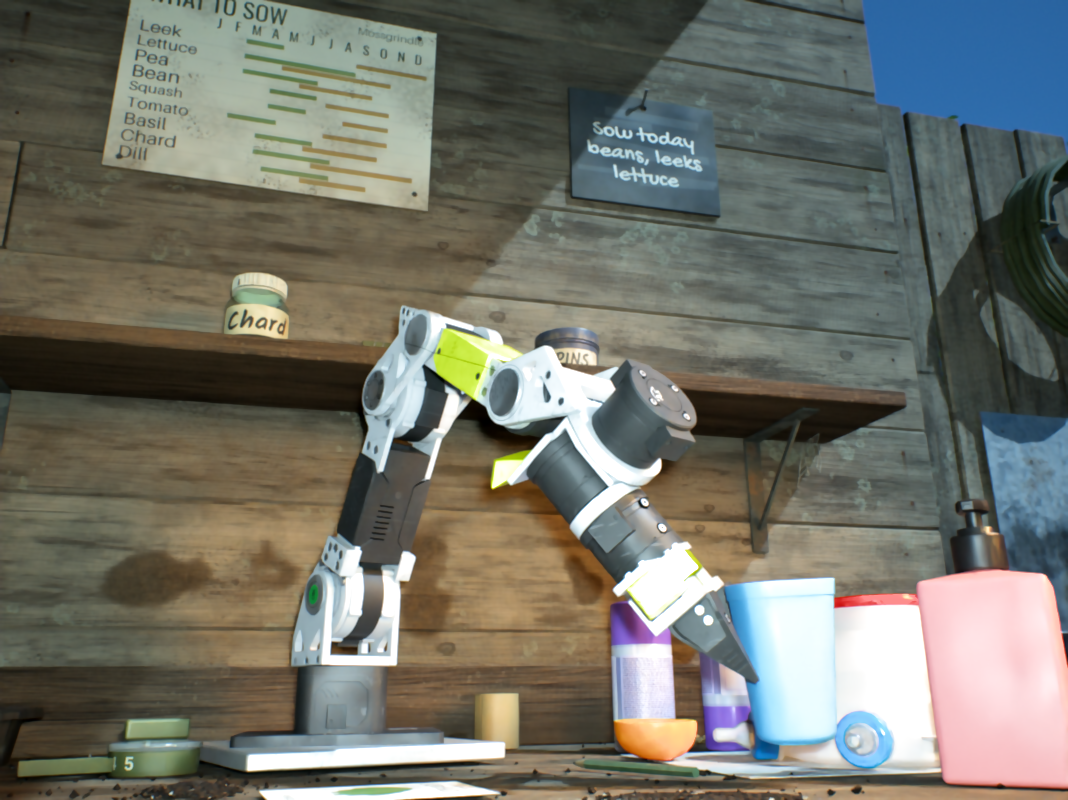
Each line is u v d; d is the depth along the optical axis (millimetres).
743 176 1440
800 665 569
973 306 1607
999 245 1600
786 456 1202
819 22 1584
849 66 1572
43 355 950
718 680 929
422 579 1121
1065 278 1517
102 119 1188
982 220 1675
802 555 1269
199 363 978
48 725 944
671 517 1235
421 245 1256
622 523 604
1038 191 1564
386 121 1292
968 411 1536
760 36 1538
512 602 1142
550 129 1369
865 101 1559
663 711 895
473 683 1069
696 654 1186
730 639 564
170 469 1081
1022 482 1509
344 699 812
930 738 667
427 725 1041
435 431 838
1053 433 1557
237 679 1003
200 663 1029
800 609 575
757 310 1372
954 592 596
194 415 1107
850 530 1301
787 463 1306
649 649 909
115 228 1151
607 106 1401
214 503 1084
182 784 599
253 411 1127
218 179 1199
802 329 1388
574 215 1336
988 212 1683
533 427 673
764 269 1398
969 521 633
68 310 1106
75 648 1000
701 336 1332
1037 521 1494
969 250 1644
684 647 1184
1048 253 1526
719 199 1406
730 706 917
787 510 1283
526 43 1406
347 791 540
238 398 1094
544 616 1148
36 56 1190
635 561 607
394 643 863
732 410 1162
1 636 985
